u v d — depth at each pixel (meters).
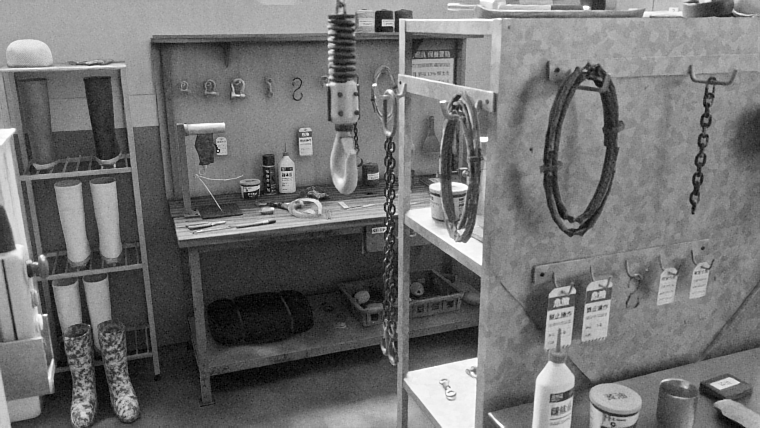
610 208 1.469
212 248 2.828
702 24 1.424
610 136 1.326
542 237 1.422
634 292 1.503
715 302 1.680
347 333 3.292
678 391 1.457
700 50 1.442
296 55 3.375
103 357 2.940
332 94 1.130
